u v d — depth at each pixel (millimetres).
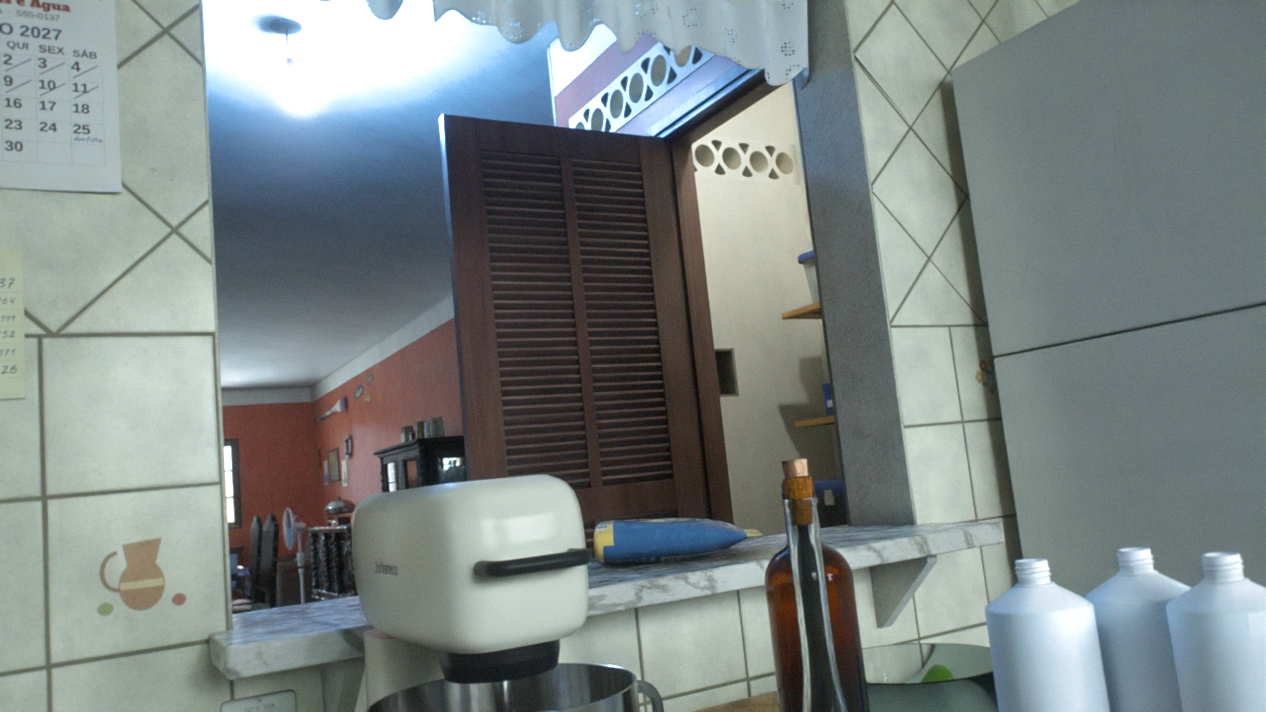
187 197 1053
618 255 2797
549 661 701
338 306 7856
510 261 2626
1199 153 1289
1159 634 762
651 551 1240
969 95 1618
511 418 2539
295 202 5134
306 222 5506
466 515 662
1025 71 1521
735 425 3630
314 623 986
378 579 782
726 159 3918
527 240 2651
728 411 3625
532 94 4048
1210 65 1274
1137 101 1363
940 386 1576
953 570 1527
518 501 680
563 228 2706
